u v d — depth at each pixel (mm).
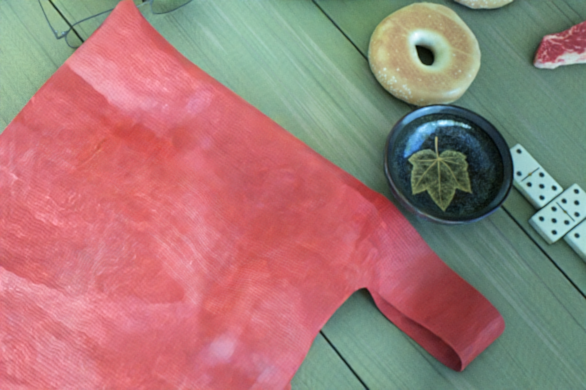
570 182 854
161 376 735
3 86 879
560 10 911
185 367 741
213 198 819
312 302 772
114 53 835
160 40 844
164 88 840
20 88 878
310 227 802
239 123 838
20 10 905
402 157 841
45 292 779
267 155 828
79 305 761
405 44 867
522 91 882
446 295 802
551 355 803
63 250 782
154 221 786
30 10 905
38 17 902
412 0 913
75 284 767
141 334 749
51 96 838
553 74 888
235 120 839
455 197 834
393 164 833
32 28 899
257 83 882
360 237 800
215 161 834
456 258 829
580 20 907
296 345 753
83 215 790
